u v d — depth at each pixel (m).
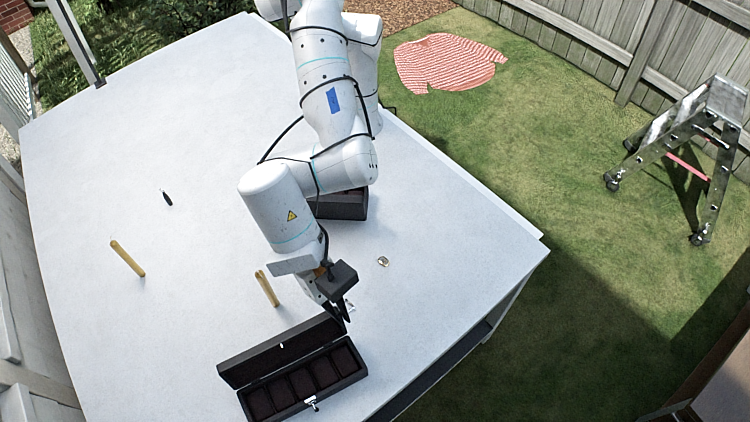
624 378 1.630
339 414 0.896
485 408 1.600
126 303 1.059
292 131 1.457
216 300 1.071
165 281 1.104
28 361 1.004
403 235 1.189
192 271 1.124
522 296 1.903
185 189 1.307
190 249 1.168
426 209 1.242
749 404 1.120
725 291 1.844
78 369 0.933
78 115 1.580
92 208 1.266
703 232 1.936
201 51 1.814
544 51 3.150
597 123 2.629
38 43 3.691
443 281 1.099
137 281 1.102
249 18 1.985
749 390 1.149
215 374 0.949
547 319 1.828
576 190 2.283
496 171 2.376
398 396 1.430
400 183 1.304
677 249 2.020
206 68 1.724
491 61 3.049
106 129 1.510
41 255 1.150
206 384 0.932
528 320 1.829
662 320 1.782
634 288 1.897
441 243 1.170
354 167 0.717
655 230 2.101
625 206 2.207
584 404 1.578
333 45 0.733
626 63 2.604
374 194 1.280
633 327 1.774
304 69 0.734
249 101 1.568
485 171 2.377
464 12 3.525
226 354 0.981
